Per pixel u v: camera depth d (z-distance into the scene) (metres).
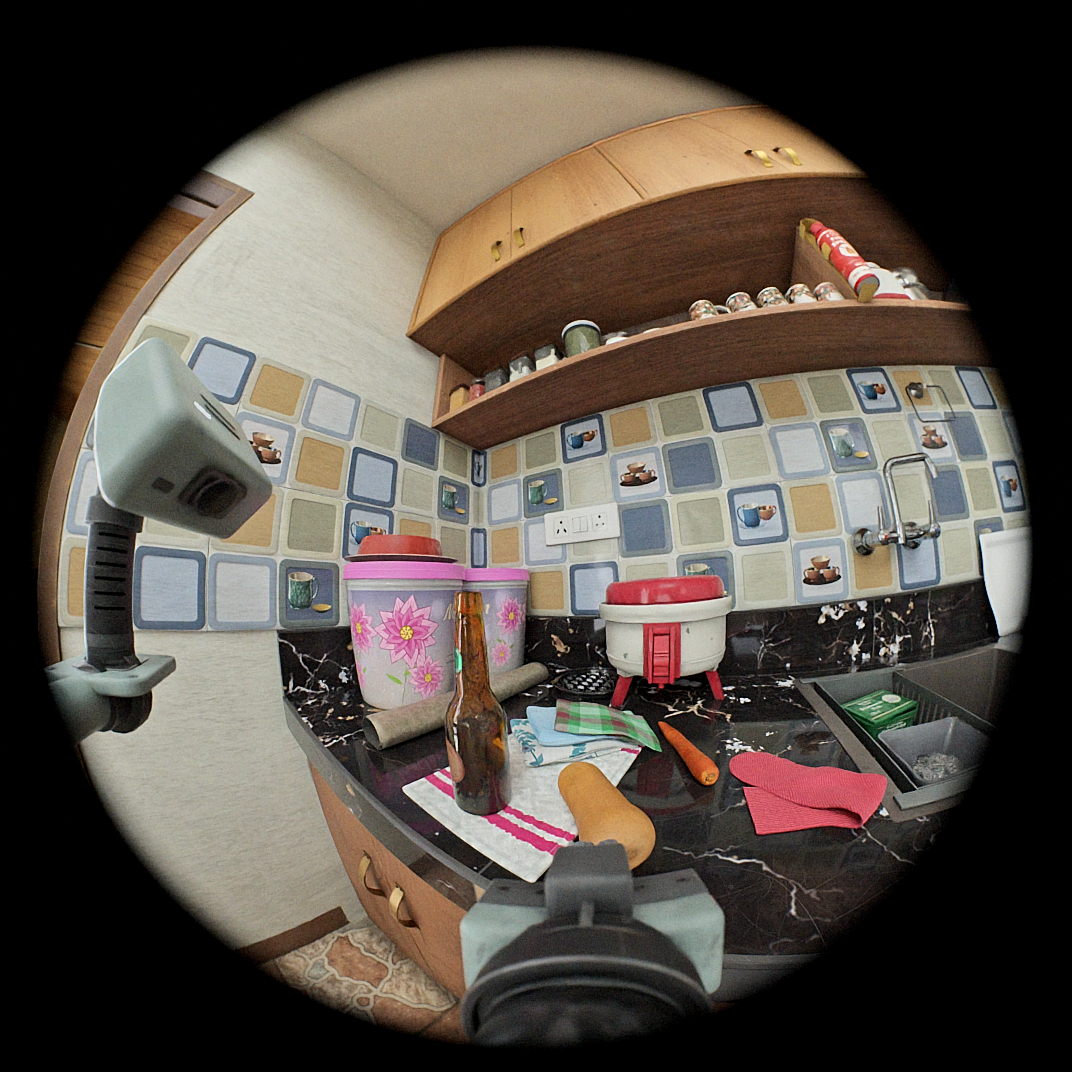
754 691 0.424
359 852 0.304
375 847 0.265
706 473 0.661
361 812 0.230
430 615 0.505
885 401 0.367
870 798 0.092
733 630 0.580
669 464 0.715
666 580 0.450
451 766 0.225
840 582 0.452
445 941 0.181
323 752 0.291
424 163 0.522
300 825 0.361
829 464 0.478
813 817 0.117
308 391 0.529
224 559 0.375
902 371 0.317
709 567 0.642
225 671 0.346
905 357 0.285
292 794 0.379
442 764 0.307
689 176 0.298
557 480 0.898
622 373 0.648
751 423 0.594
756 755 0.240
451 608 0.552
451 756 0.224
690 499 0.680
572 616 0.817
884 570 0.384
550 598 0.873
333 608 0.575
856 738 0.182
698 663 0.415
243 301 0.340
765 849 0.112
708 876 0.109
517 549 0.954
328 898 0.312
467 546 0.989
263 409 0.438
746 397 0.600
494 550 1.005
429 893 0.198
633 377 0.661
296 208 0.353
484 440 1.005
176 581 0.288
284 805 0.353
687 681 0.556
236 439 0.094
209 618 0.336
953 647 0.209
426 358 0.874
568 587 0.845
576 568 0.836
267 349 0.425
